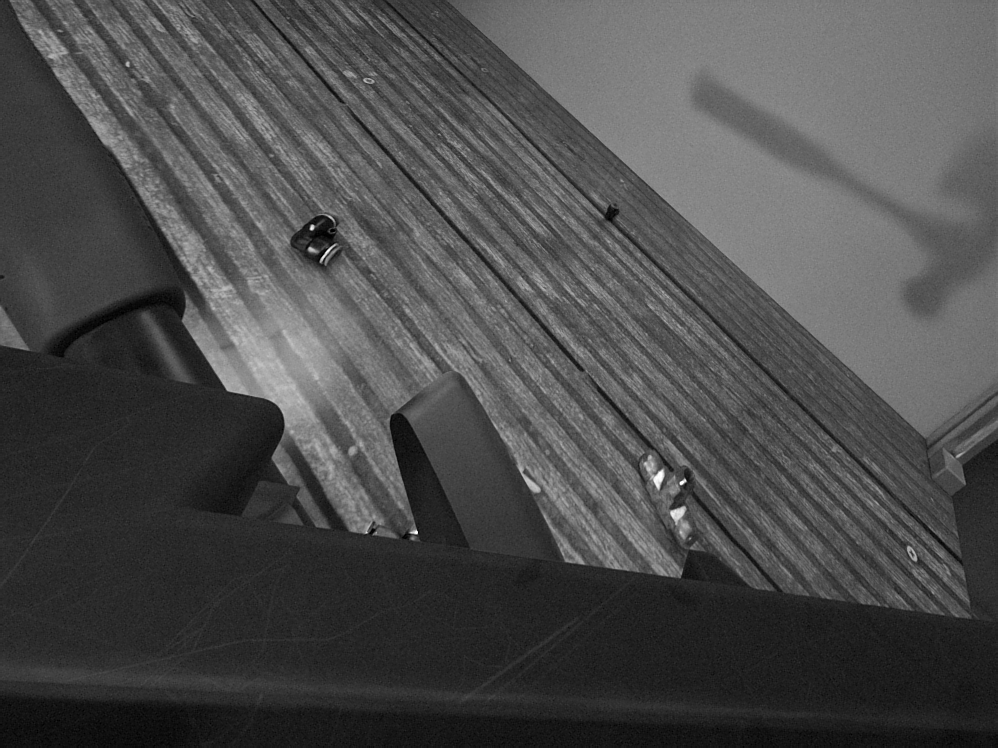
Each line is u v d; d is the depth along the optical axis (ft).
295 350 1.059
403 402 1.092
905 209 2.002
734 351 1.829
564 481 1.144
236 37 1.716
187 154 1.278
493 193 1.798
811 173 2.143
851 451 1.745
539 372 1.330
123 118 1.261
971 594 3.245
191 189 1.211
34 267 0.299
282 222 1.271
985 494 3.150
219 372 0.959
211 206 1.205
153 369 0.289
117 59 1.389
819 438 1.709
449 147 1.869
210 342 0.989
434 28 2.560
